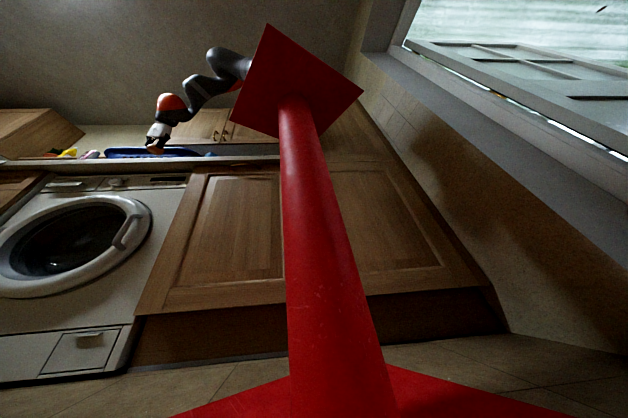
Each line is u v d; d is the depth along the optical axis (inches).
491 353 15.46
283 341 19.47
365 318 7.86
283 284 20.95
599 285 14.22
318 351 6.85
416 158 33.05
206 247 23.54
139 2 47.86
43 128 61.83
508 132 25.28
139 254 23.88
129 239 23.53
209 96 38.87
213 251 23.23
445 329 20.65
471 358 14.83
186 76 64.74
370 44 51.34
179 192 30.94
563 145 20.73
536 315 18.09
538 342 16.97
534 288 18.09
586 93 26.13
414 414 8.63
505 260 20.39
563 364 12.80
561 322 16.42
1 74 60.14
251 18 52.24
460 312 21.79
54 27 50.96
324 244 9.50
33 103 69.36
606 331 14.06
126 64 60.15
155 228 26.40
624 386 10.04
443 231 26.27
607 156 18.29
